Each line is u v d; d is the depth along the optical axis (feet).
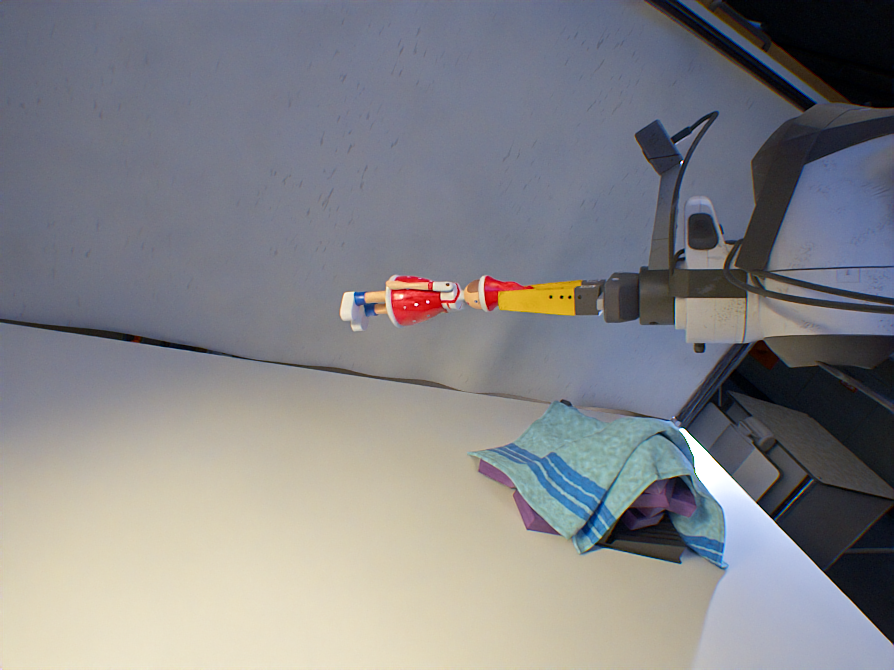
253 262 2.864
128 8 2.138
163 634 1.777
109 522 2.005
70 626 1.683
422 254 3.186
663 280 1.773
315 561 2.241
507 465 3.042
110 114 2.307
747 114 3.432
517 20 2.676
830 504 5.949
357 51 2.495
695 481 3.026
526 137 3.012
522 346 3.843
